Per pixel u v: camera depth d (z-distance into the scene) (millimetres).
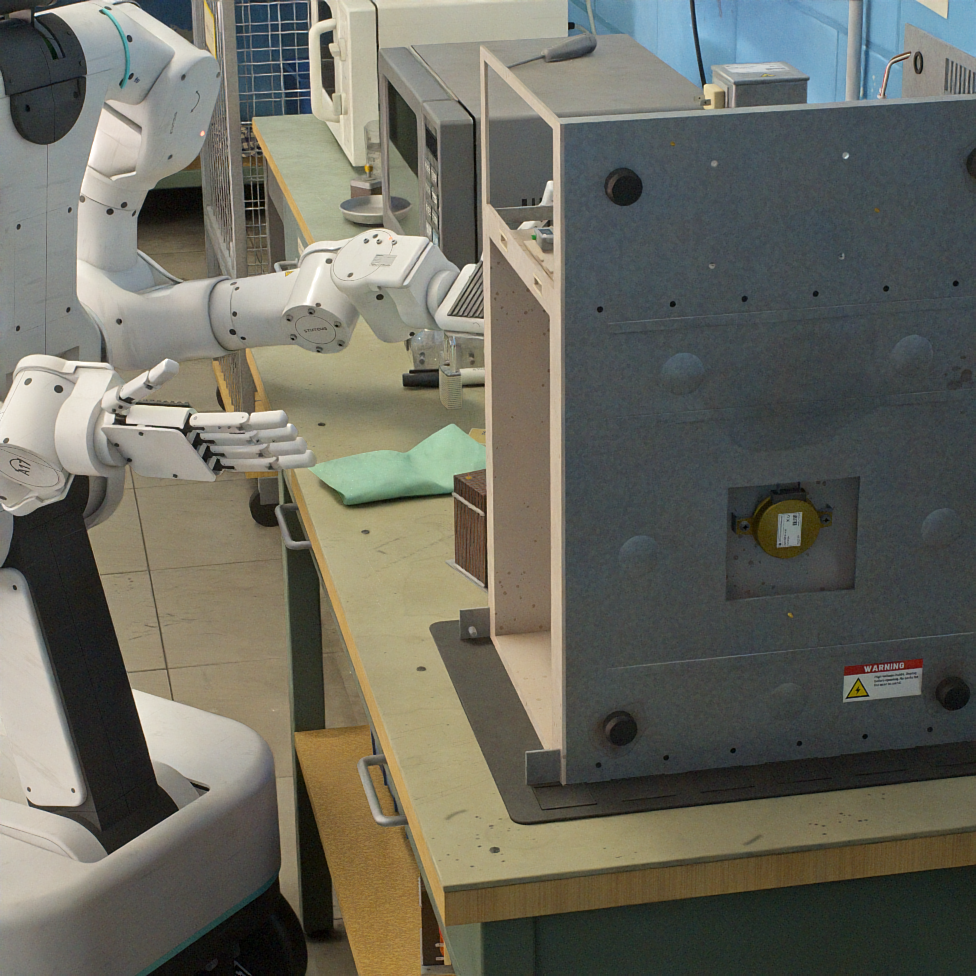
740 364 1734
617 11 3861
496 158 2922
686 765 1842
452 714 1946
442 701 1968
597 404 1723
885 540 1807
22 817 2637
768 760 1855
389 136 3323
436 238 2970
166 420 2059
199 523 4460
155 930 2635
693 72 3458
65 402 2119
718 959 1801
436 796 1820
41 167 2424
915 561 1818
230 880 2734
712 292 1710
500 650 2032
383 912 2622
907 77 1965
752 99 1817
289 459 2074
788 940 1807
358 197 3524
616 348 1711
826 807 1796
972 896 1826
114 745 2643
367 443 2527
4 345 2458
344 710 3744
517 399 1981
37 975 2515
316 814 2830
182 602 4130
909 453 1785
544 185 2946
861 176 1701
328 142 3947
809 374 1747
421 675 2013
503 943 1751
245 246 4243
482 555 2165
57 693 2589
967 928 1835
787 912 1798
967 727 1879
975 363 1770
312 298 2562
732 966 1806
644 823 1778
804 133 1682
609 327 1703
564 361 1707
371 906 2634
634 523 1762
